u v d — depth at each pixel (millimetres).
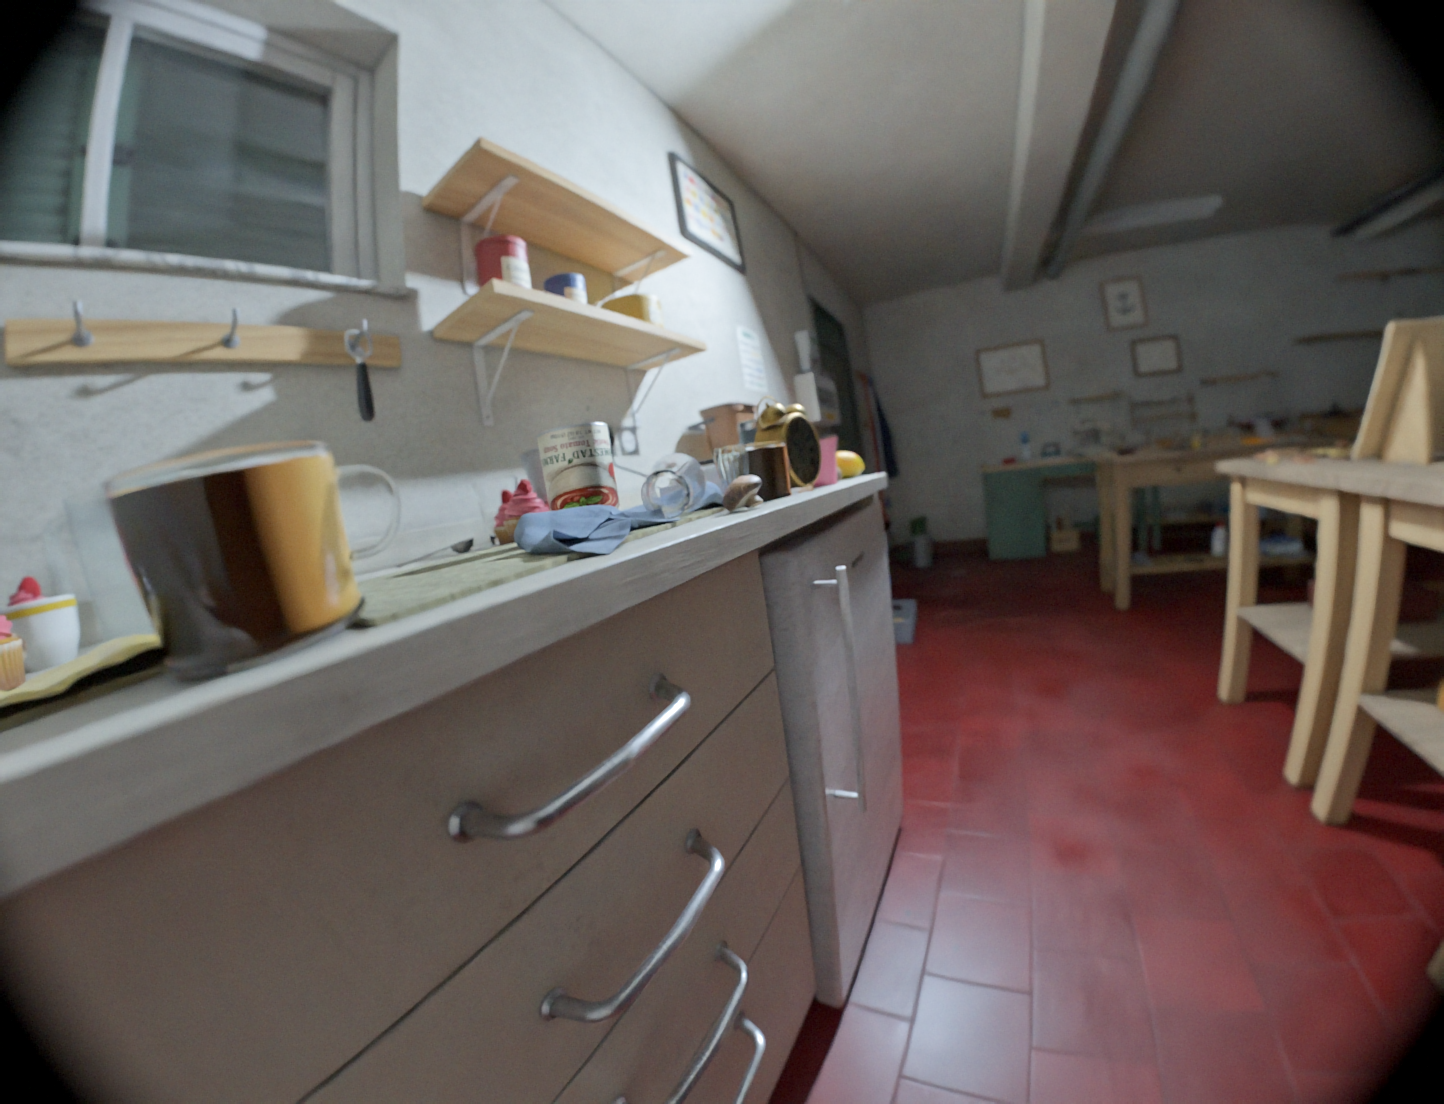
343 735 128
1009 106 1446
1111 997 526
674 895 324
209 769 93
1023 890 797
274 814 127
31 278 241
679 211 1426
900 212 2364
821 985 629
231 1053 90
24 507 259
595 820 266
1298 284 2199
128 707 94
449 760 193
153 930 84
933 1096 474
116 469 340
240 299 449
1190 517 2723
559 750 250
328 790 145
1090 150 1687
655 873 308
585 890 251
